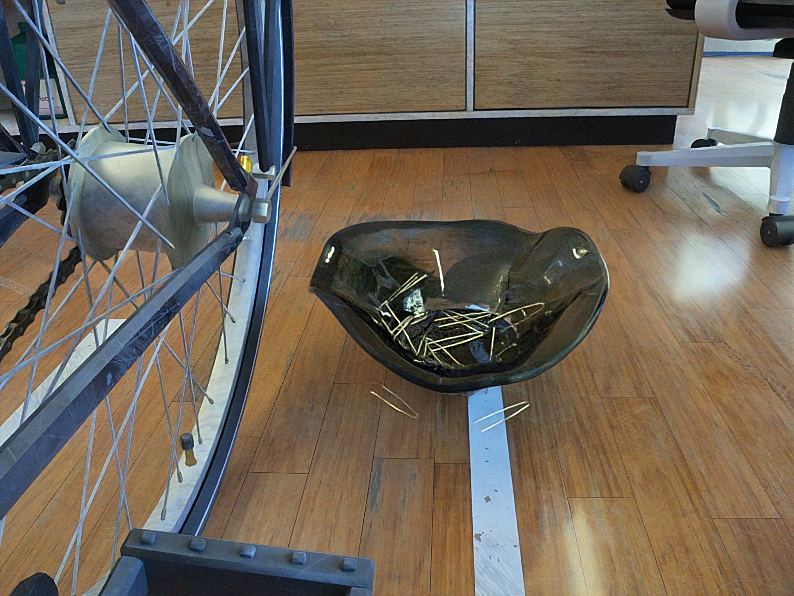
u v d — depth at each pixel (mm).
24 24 1799
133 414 401
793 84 1208
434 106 1687
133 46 331
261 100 376
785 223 1057
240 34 611
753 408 697
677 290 957
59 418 240
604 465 629
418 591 509
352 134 1778
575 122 1719
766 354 791
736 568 511
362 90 1680
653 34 1563
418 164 1635
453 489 610
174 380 796
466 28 1612
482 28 1587
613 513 573
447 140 1767
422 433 686
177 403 752
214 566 209
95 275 1097
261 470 644
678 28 1552
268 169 406
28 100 402
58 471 651
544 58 1610
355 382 777
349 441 679
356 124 1764
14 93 385
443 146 1776
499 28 1584
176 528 517
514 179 1488
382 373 792
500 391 746
